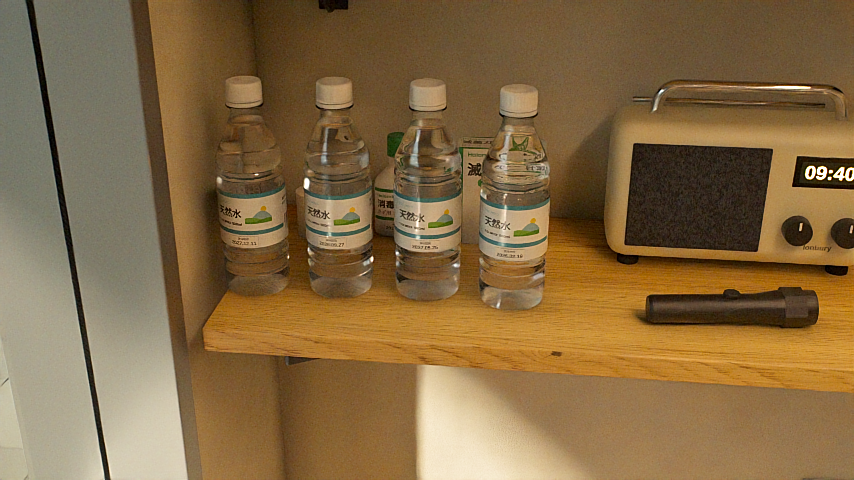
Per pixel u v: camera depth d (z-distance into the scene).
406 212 0.929
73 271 0.866
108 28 0.771
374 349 0.903
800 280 1.005
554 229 1.119
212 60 0.971
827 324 0.924
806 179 0.962
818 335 0.906
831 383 0.861
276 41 1.106
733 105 1.074
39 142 0.819
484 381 1.256
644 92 1.080
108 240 0.849
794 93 0.969
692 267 1.032
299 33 1.099
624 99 1.086
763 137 0.955
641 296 0.974
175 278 0.884
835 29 1.029
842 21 1.025
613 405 1.248
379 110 1.125
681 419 1.244
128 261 0.855
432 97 0.893
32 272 0.872
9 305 0.889
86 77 0.790
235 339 0.917
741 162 0.962
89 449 0.946
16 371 0.918
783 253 0.998
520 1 1.056
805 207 0.975
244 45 1.071
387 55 1.098
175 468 0.943
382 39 1.091
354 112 1.130
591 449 1.279
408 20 1.079
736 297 0.908
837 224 0.971
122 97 0.793
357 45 1.097
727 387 1.218
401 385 1.273
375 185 1.082
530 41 1.072
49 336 0.898
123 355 0.897
